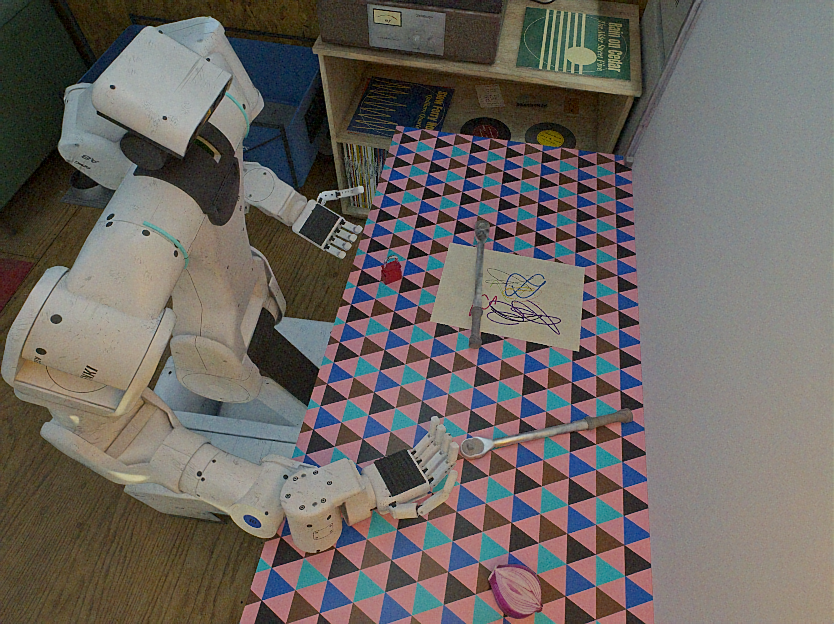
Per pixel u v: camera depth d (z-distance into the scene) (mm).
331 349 1012
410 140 1336
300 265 2029
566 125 1822
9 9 1886
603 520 850
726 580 609
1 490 1567
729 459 645
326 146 2266
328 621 770
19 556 1471
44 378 588
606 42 1520
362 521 845
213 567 1462
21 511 1535
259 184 1059
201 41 722
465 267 1121
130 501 1554
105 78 507
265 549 821
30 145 2024
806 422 518
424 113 1831
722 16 888
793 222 594
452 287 1093
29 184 2245
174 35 753
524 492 872
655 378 921
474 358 1005
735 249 715
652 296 1002
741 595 577
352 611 777
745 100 757
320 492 731
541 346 1020
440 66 1465
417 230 1175
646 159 1181
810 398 518
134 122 525
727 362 687
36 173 2281
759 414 598
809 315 540
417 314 1056
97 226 568
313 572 804
